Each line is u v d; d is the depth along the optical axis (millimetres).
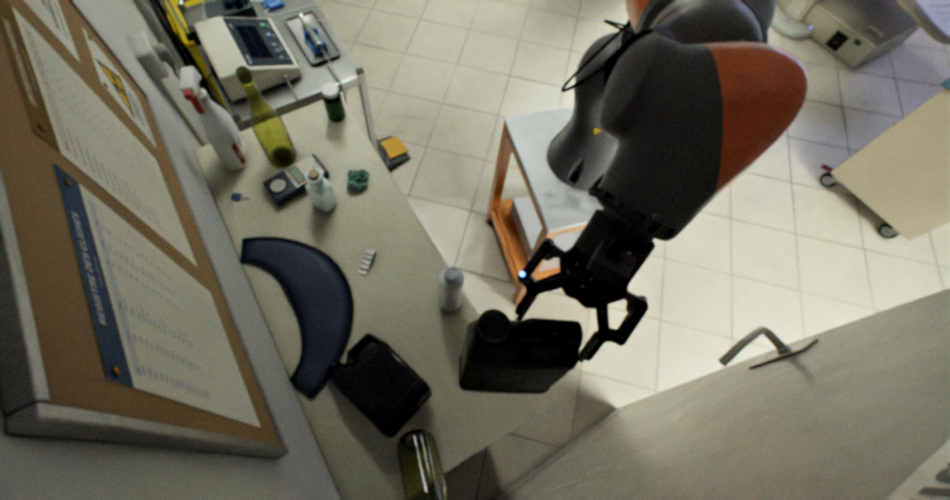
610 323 1931
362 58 2557
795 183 2284
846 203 2238
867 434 409
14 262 275
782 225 2171
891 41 2585
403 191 2182
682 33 508
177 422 376
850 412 468
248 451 506
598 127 1236
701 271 2051
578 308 1955
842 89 2575
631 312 512
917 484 308
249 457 526
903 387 449
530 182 1422
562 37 2687
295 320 1020
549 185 1419
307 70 1418
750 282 2035
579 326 512
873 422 422
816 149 2381
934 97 1761
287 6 1544
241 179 1177
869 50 2542
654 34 443
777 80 395
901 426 389
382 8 2746
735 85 395
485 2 2801
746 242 2124
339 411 940
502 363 532
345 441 915
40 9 563
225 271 878
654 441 880
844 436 430
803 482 400
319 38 1465
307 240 1107
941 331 519
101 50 744
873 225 2188
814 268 2077
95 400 289
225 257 941
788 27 2735
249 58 1311
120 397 316
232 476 457
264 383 750
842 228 2175
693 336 1917
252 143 1228
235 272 964
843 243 2139
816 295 2020
